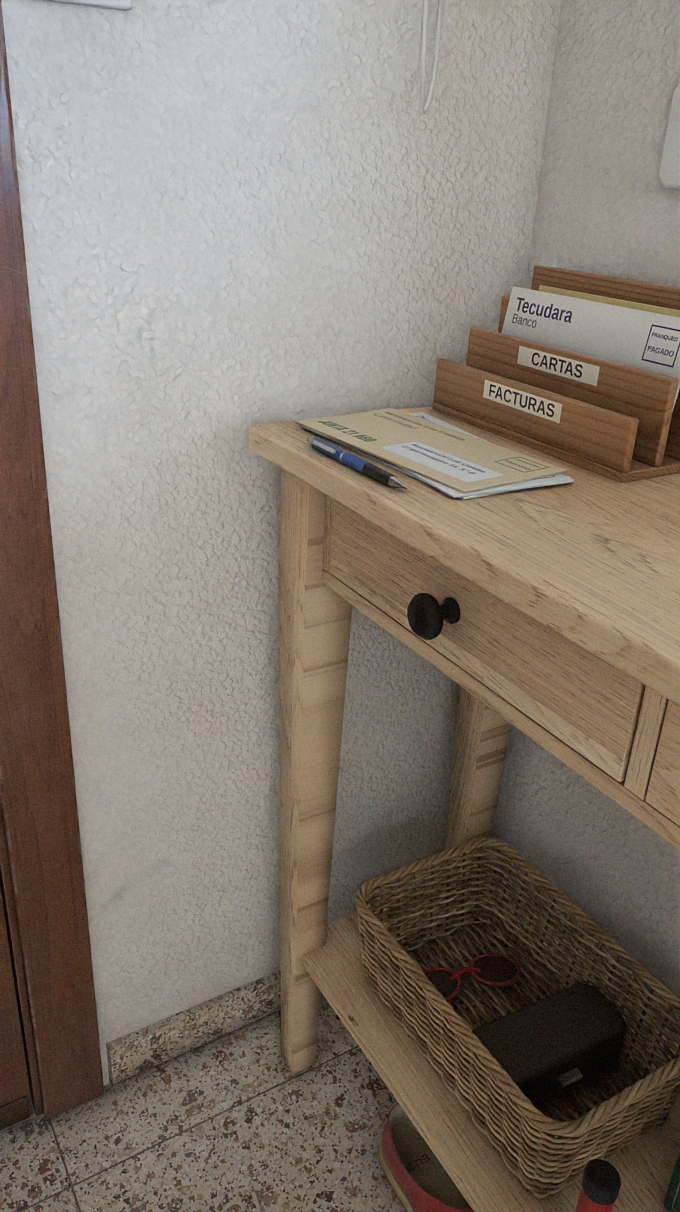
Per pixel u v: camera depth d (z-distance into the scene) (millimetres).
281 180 786
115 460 808
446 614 663
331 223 825
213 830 1038
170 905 1049
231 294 803
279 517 919
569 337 823
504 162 892
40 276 718
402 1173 985
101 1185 1002
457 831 1137
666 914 957
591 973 954
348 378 897
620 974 923
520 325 873
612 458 719
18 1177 1006
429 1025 889
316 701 901
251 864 1090
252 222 787
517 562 561
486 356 878
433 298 911
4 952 953
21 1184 999
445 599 672
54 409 763
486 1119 842
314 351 866
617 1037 890
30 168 685
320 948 1059
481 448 764
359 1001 994
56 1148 1037
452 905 1068
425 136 838
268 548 927
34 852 911
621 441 708
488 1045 869
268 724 1018
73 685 874
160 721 942
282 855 1019
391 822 1191
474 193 888
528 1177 803
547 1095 870
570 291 864
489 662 645
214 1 705
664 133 788
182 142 733
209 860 1053
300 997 1080
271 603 956
